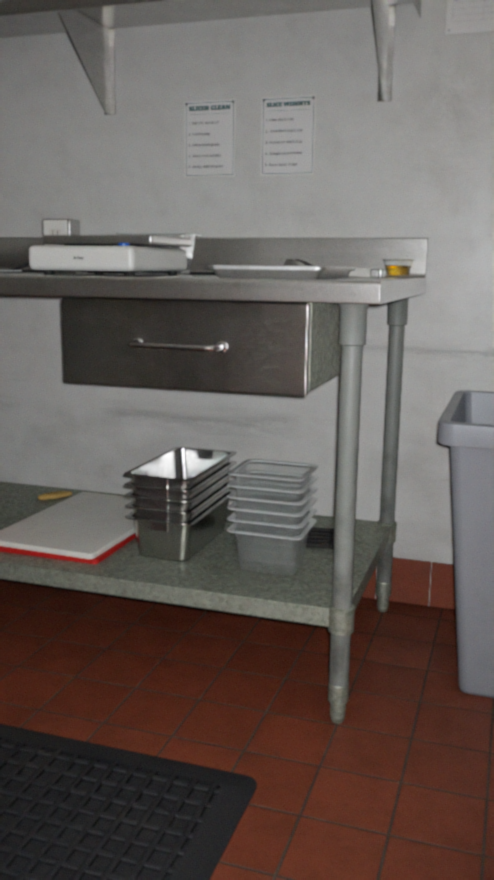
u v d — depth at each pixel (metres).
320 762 1.575
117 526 2.089
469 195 2.072
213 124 2.233
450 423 1.658
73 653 2.004
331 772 1.545
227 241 2.261
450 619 2.225
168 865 1.285
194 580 1.807
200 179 2.281
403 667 1.954
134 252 1.661
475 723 1.717
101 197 2.383
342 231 2.187
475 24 1.990
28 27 2.273
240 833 1.375
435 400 2.197
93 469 2.567
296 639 2.094
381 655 2.014
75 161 2.386
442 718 1.735
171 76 2.250
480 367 2.145
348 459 1.586
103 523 2.112
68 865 1.283
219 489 2.067
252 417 2.369
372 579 2.344
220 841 1.349
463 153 2.057
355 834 1.376
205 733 1.668
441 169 2.081
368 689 1.850
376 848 1.344
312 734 1.669
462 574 1.757
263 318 1.573
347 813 1.429
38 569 1.871
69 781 1.503
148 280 1.589
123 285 1.607
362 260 2.157
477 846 1.351
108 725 1.693
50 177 2.421
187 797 1.451
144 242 1.720
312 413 2.311
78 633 2.113
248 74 2.185
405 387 2.215
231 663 1.963
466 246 2.098
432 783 1.515
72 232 2.103
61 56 2.338
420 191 2.107
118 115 2.319
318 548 2.023
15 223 2.486
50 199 2.435
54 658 1.977
